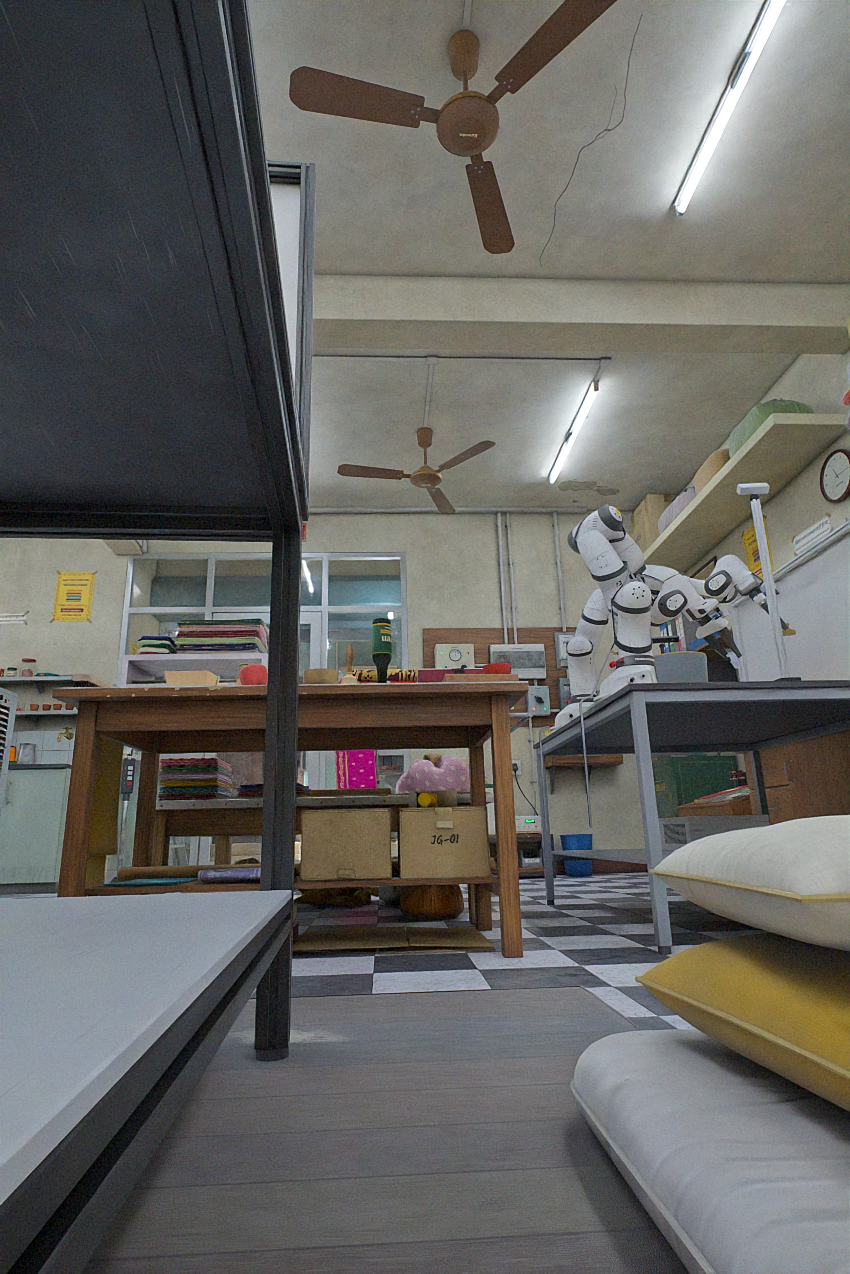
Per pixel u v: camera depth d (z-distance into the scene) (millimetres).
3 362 862
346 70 2590
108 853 2181
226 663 2468
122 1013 325
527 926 2451
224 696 1956
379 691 1964
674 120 2804
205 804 2573
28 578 5778
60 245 696
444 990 1477
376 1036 1130
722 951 704
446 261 3465
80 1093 229
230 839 3666
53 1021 314
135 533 1247
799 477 4238
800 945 666
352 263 3462
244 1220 594
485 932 2329
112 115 573
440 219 3227
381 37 2486
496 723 2006
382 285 3527
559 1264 522
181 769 2650
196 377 899
